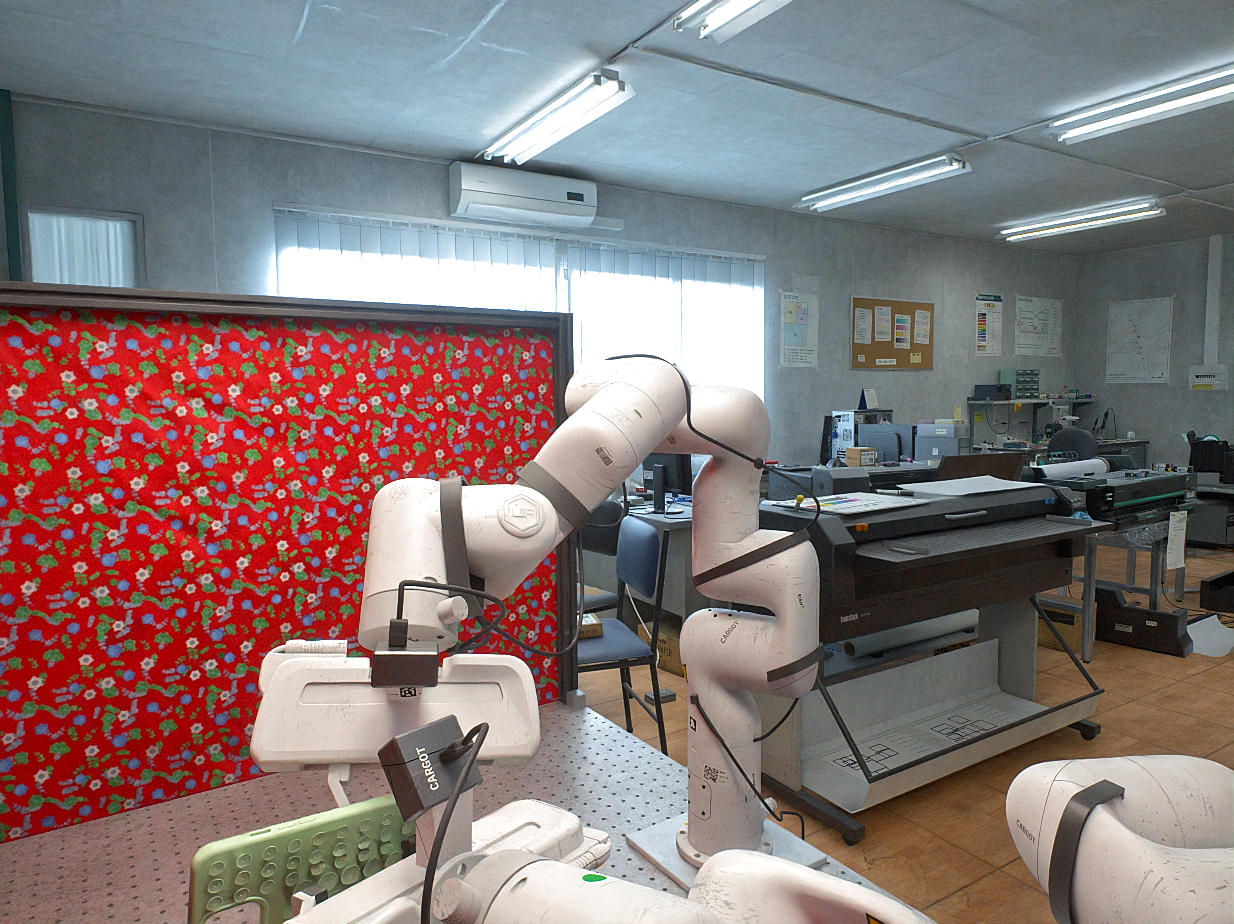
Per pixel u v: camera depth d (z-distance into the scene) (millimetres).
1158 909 463
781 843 1037
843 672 3110
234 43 3186
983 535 2572
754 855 409
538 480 781
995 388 7406
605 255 5320
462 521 630
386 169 4595
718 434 905
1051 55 3376
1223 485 4703
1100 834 517
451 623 608
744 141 4491
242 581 1218
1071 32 3160
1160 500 4142
